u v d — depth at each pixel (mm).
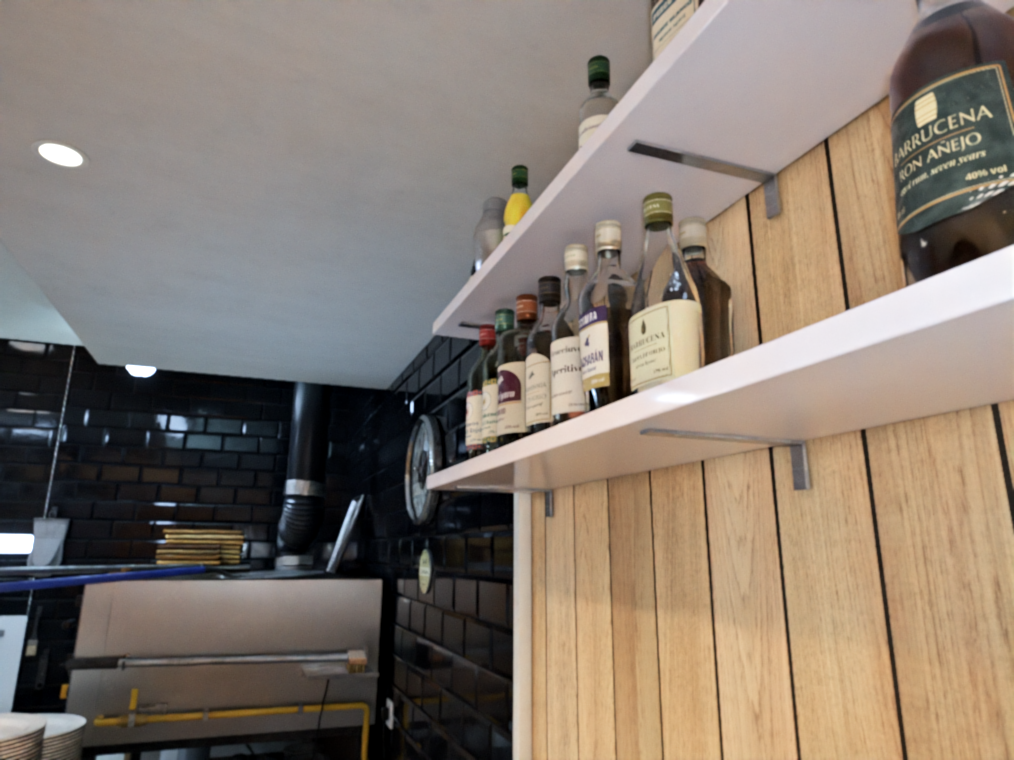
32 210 1445
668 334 659
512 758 1333
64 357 3931
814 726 657
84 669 2139
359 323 2146
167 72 1023
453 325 1308
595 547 1099
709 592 825
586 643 1097
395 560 2521
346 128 1155
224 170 1286
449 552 1872
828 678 647
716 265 873
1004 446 518
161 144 1205
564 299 1169
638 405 602
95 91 1067
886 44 579
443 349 2147
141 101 1090
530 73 1018
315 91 1062
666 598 904
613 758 989
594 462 882
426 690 1956
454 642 1753
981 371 431
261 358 2548
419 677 2040
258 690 2328
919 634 566
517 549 1336
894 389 480
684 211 864
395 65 1004
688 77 621
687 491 884
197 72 1022
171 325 2181
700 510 855
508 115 1117
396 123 1140
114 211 1446
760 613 740
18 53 986
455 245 1593
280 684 2356
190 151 1226
